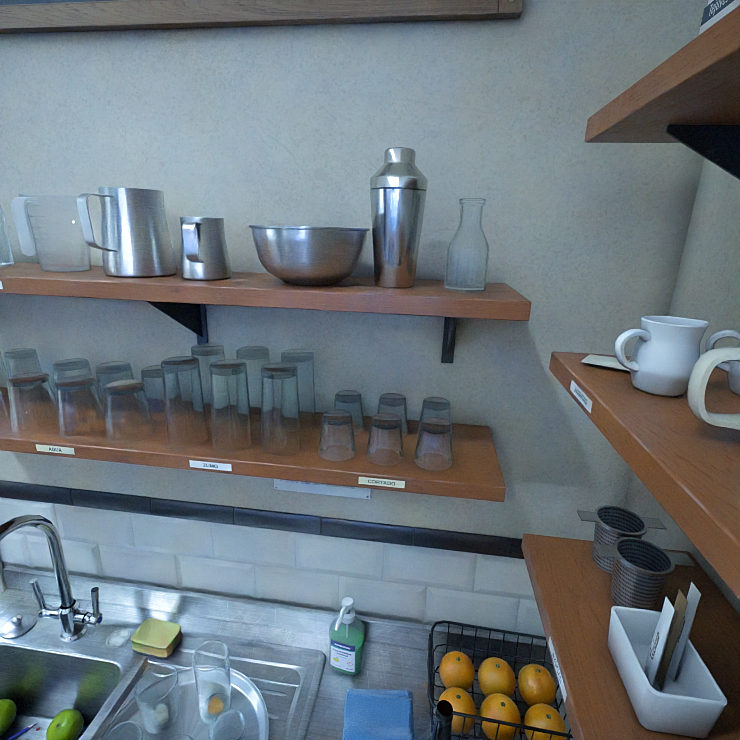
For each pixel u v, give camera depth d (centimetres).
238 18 69.8
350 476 68.1
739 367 43.2
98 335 92.1
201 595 106.5
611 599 55.8
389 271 65.0
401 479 67.0
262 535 101.2
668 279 73.9
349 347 85.2
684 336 40.9
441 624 101.7
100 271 76.9
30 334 94.3
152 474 100.5
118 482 102.5
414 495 92.6
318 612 102.8
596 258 74.6
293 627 104.7
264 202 79.5
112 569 110.7
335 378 87.5
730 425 33.1
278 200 79.1
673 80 32.3
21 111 80.8
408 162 61.7
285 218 79.8
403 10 66.4
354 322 83.6
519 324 79.5
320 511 97.1
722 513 25.0
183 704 88.1
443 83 70.3
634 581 52.1
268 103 74.7
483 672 89.4
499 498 65.6
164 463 72.2
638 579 51.8
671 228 71.7
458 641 99.0
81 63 77.0
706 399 42.9
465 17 66.4
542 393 82.5
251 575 105.2
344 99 72.9
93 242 64.5
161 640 97.3
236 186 79.4
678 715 39.6
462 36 68.1
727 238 61.6
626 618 48.3
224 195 80.1
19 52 77.9
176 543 105.4
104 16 72.4
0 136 82.7
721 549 23.8
